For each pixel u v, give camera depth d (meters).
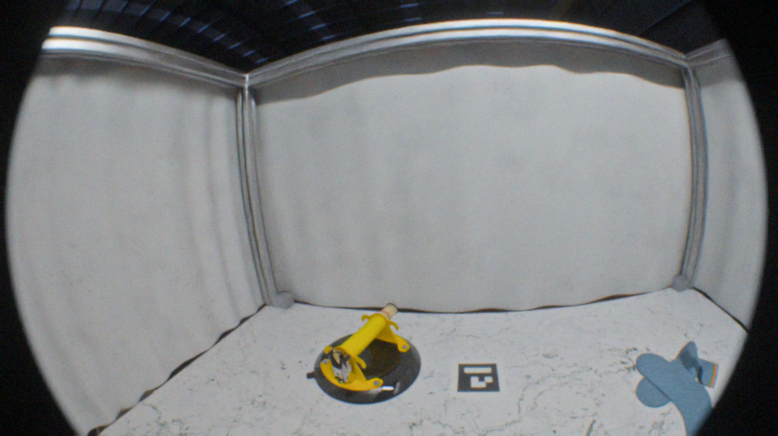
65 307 0.154
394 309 0.495
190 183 0.463
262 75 0.536
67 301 0.161
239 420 0.271
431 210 0.556
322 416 0.302
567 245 0.492
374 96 0.532
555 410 0.247
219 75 0.457
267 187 0.640
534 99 0.453
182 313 0.403
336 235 0.616
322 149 0.592
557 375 0.313
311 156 0.604
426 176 0.546
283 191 0.637
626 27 4.457
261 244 0.619
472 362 0.397
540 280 0.514
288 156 0.617
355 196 0.588
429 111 0.519
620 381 0.241
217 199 0.541
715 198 0.279
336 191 0.596
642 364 0.245
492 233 0.533
